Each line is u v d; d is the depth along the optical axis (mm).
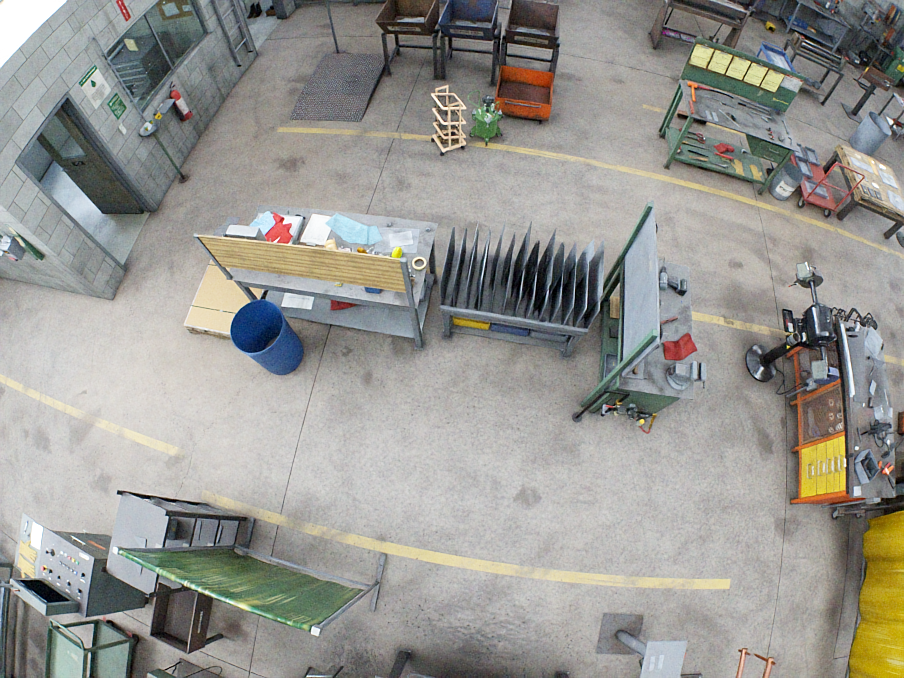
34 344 4218
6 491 3497
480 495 3596
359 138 5170
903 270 4391
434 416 3864
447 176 4885
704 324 4136
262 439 3800
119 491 2435
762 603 3052
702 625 3042
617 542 3395
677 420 3778
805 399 3512
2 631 2490
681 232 4566
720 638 2972
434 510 3556
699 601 3133
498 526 3493
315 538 3469
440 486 3633
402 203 4748
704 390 3876
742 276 4346
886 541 2592
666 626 3073
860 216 4739
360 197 4799
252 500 3589
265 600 1991
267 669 3001
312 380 4008
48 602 2072
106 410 3901
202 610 2774
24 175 2819
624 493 3554
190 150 5252
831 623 2851
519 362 4035
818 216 4705
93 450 3733
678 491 3531
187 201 4910
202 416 3883
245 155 5157
